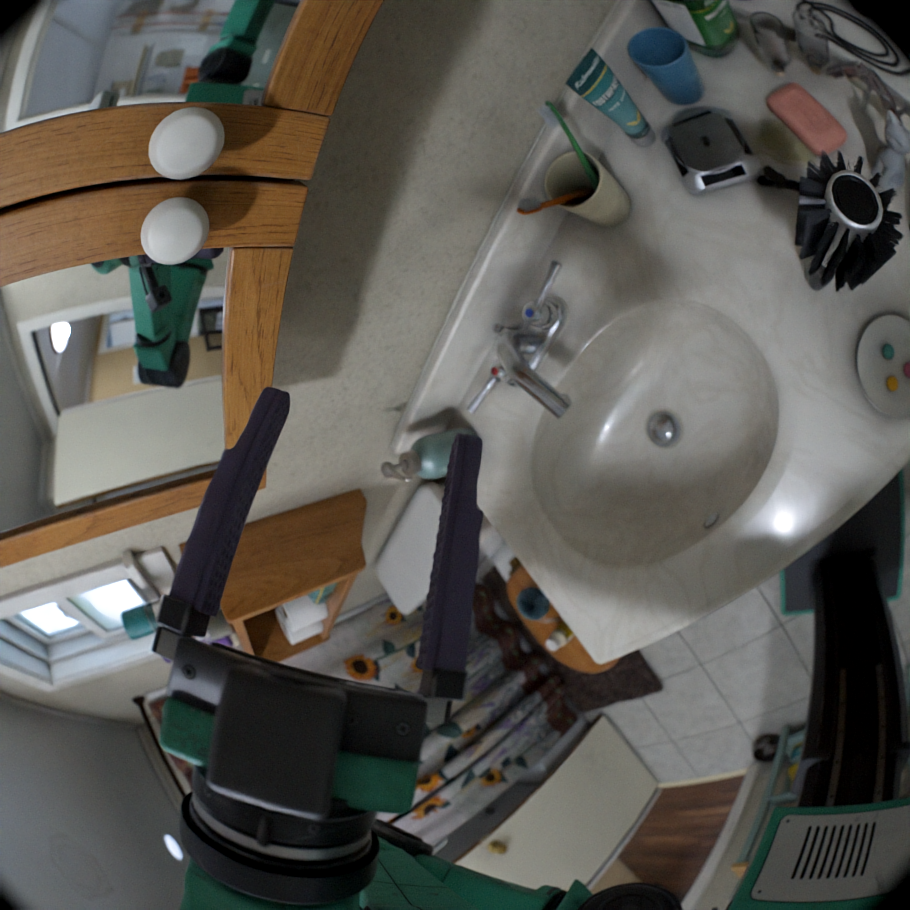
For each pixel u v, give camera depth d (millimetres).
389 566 1131
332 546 661
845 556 543
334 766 67
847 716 226
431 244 398
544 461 611
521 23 181
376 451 701
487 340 580
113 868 308
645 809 1207
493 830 1025
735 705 1003
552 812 1119
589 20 183
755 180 227
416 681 1496
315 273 345
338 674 1373
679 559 428
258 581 559
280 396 149
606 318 433
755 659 943
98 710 835
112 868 304
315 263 335
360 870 63
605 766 1333
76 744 639
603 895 136
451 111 258
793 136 163
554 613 1120
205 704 80
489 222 412
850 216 74
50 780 363
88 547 386
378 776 82
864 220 68
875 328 176
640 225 355
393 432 685
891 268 140
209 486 122
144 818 734
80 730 727
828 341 231
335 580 624
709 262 310
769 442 333
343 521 705
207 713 79
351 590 1366
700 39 148
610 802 1190
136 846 522
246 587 543
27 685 437
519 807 1120
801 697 772
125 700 918
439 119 262
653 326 451
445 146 293
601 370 537
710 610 396
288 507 665
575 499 625
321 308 386
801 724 751
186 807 70
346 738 87
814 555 621
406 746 89
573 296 457
